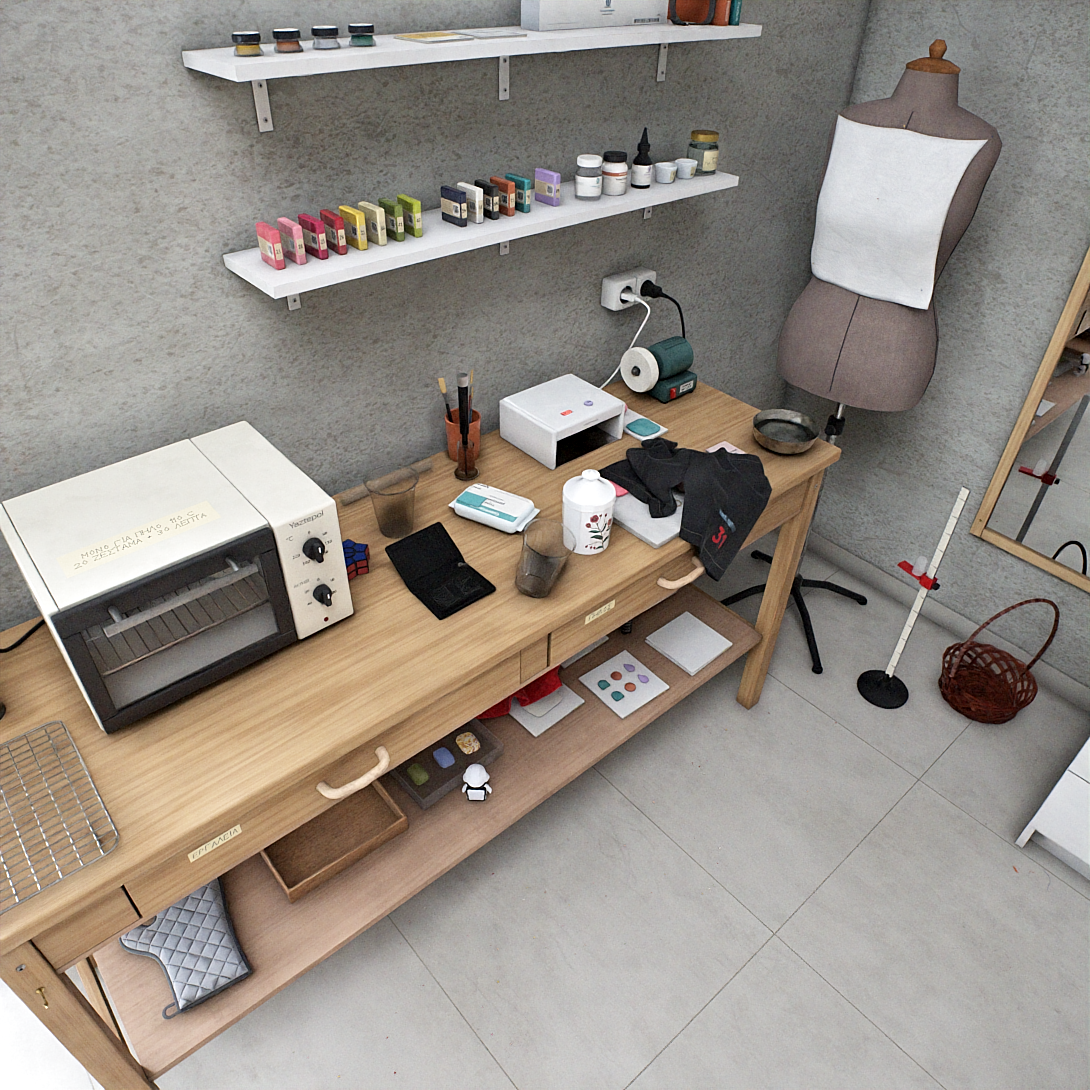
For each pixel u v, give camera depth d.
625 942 1.667
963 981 1.610
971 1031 1.534
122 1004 1.291
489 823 1.579
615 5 1.338
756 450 1.688
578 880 1.774
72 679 1.148
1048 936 1.685
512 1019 1.543
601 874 1.787
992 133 1.560
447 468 1.606
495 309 1.602
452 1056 1.488
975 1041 1.519
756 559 2.678
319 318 1.356
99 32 0.960
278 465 1.183
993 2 1.708
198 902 1.406
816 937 1.681
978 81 1.795
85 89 0.980
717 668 1.919
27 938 0.875
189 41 1.029
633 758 2.037
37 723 1.084
